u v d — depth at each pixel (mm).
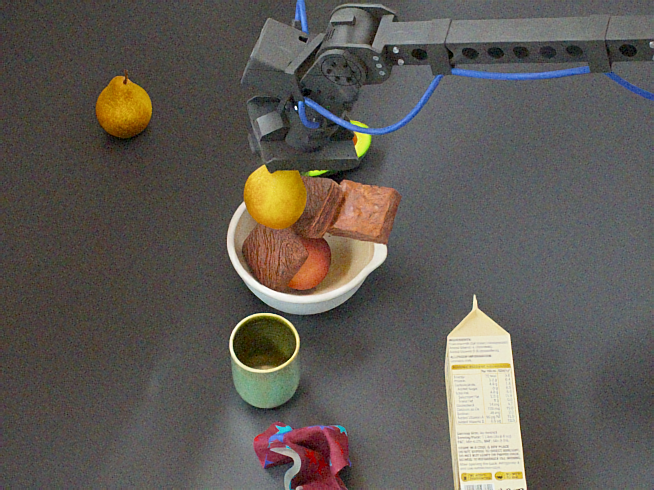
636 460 2105
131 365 2184
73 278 2257
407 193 2330
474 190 2332
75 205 2322
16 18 2508
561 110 2407
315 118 1976
